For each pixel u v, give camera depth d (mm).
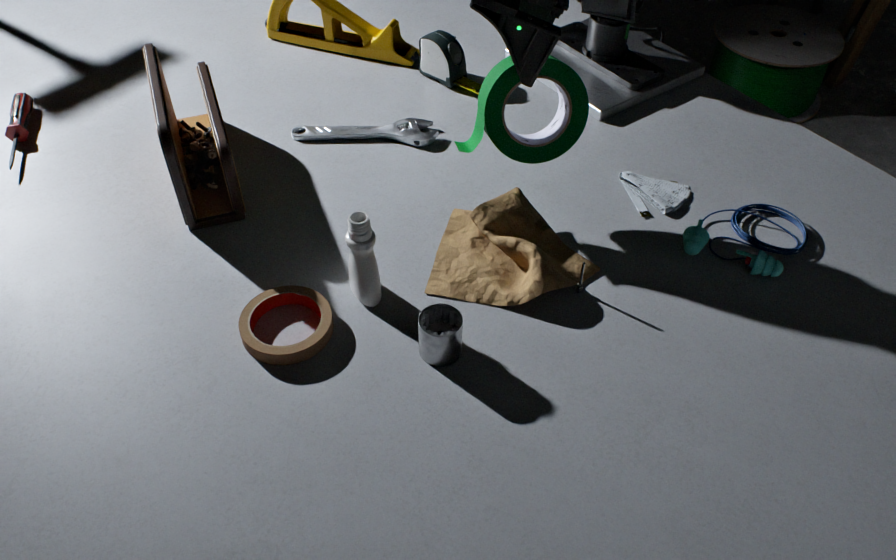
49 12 1364
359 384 792
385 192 1009
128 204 994
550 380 794
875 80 2681
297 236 950
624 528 681
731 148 1074
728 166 1046
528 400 777
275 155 1066
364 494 705
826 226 960
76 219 974
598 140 1089
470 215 921
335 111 1142
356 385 791
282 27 1285
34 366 810
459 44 1160
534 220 929
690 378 796
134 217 976
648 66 1177
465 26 1323
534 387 788
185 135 1041
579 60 1209
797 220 968
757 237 946
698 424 756
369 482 713
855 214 975
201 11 1364
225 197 981
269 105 1154
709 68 2721
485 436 748
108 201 998
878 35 2903
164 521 687
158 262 919
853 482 711
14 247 938
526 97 1167
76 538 676
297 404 775
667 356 816
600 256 923
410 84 1193
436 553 665
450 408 771
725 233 951
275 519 688
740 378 795
